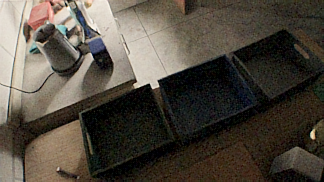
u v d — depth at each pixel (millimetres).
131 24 2438
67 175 697
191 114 743
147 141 713
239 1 2378
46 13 1120
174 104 777
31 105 853
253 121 703
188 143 688
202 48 2045
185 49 2074
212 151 670
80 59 933
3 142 701
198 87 803
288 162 475
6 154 691
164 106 793
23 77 963
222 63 781
